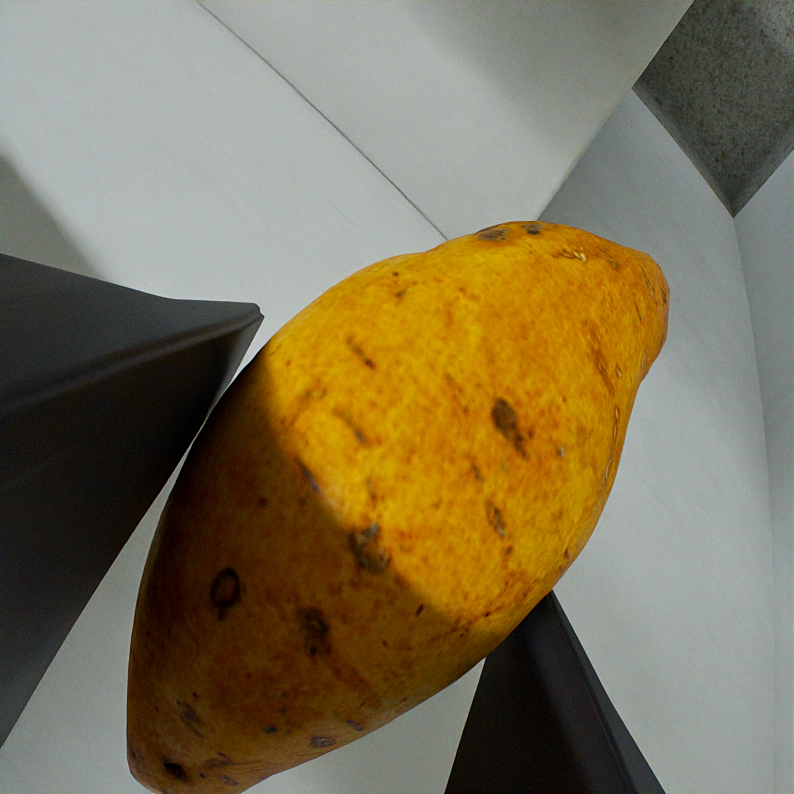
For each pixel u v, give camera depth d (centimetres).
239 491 6.8
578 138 30.3
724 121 93.0
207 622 6.7
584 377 7.3
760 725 33.9
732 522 43.1
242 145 32.4
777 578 43.2
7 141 23.8
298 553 6.5
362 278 8.0
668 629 32.9
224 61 35.3
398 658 6.9
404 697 7.4
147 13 33.8
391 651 6.8
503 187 34.1
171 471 8.0
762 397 59.6
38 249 22.6
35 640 5.3
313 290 30.1
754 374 61.9
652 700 29.5
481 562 6.9
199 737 6.9
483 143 33.3
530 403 7.0
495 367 7.1
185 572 6.9
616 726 6.4
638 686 29.5
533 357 7.1
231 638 6.6
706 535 39.9
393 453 6.7
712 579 37.9
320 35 34.4
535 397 7.0
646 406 42.8
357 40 33.5
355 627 6.7
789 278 65.2
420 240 36.8
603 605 30.8
